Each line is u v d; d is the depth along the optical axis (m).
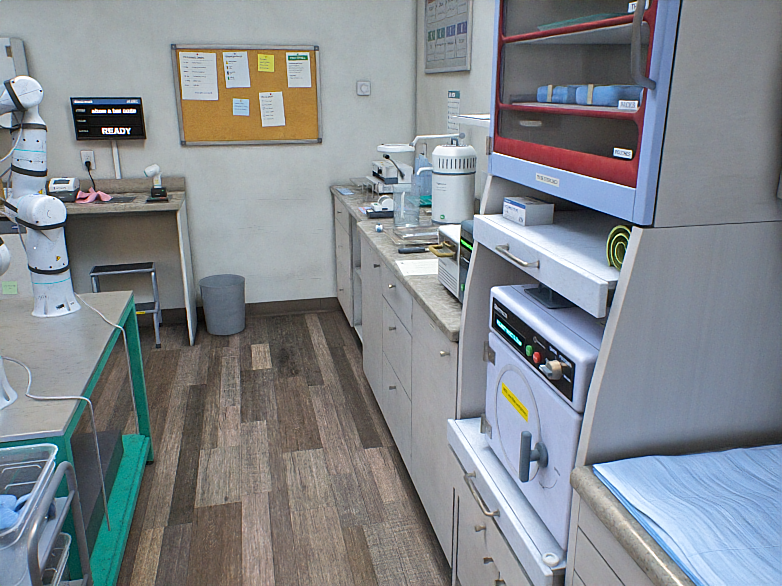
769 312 1.162
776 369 1.204
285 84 4.201
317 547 2.318
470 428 1.812
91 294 2.580
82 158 4.077
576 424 1.221
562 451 1.278
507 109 1.556
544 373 1.325
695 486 1.094
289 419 3.202
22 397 1.732
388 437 3.033
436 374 2.075
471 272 1.751
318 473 2.756
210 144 4.202
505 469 1.619
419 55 4.261
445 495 2.072
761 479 1.112
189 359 3.911
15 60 3.680
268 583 2.154
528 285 1.603
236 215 4.391
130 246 4.303
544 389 1.339
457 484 1.816
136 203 3.808
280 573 2.197
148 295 4.422
